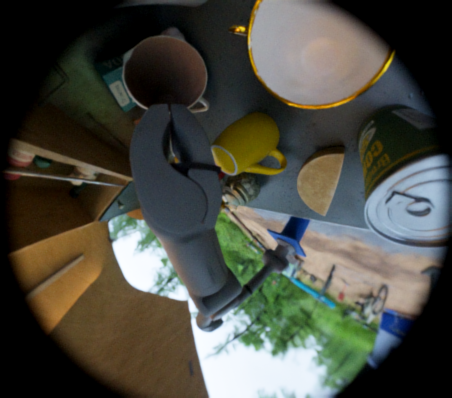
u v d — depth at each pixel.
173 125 0.071
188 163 0.067
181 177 0.066
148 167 0.054
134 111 0.223
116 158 0.238
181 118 0.066
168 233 0.072
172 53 0.069
